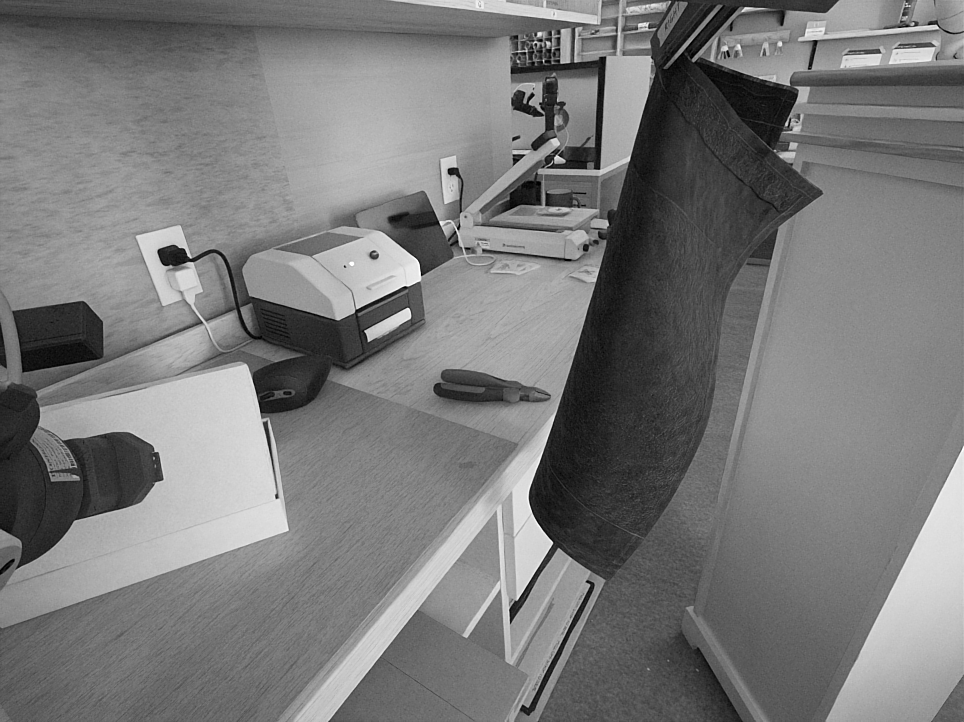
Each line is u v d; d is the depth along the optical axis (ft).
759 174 1.114
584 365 1.307
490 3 2.878
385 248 2.831
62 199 2.230
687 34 0.909
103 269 2.419
